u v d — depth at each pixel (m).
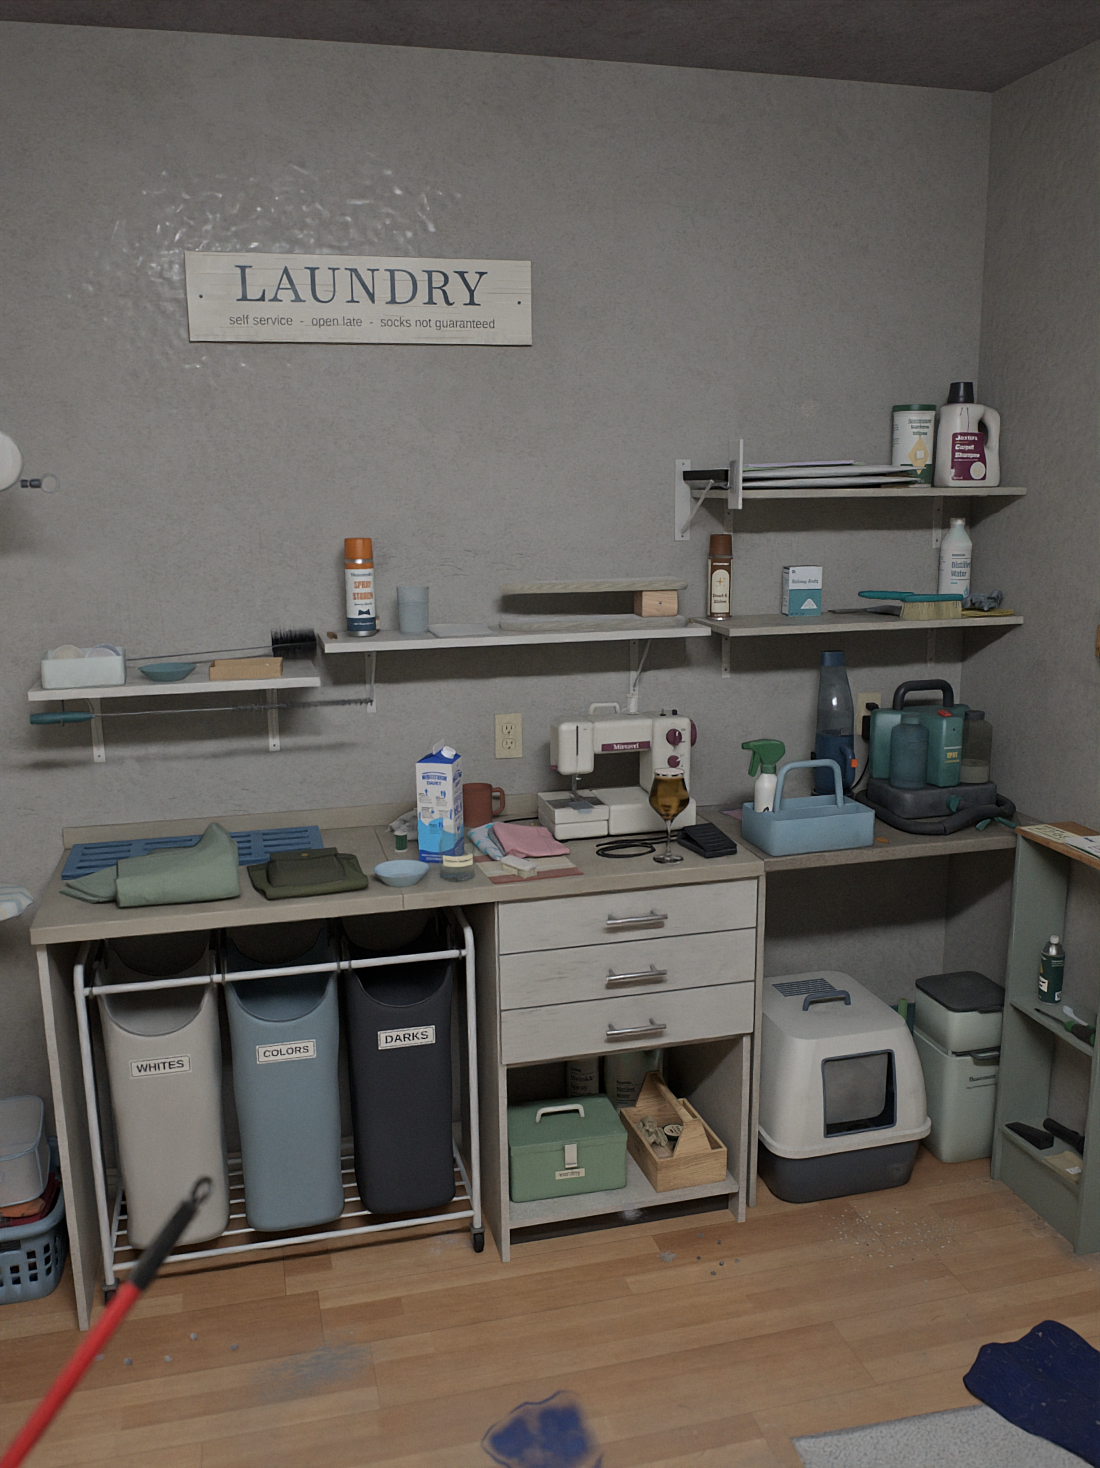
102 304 2.618
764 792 2.838
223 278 2.652
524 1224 2.754
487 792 2.944
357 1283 2.688
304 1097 2.650
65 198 2.558
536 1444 2.225
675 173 2.865
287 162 2.652
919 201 3.028
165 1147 2.604
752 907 2.707
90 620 2.742
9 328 2.582
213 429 2.726
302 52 2.615
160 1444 2.230
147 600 2.764
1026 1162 2.937
